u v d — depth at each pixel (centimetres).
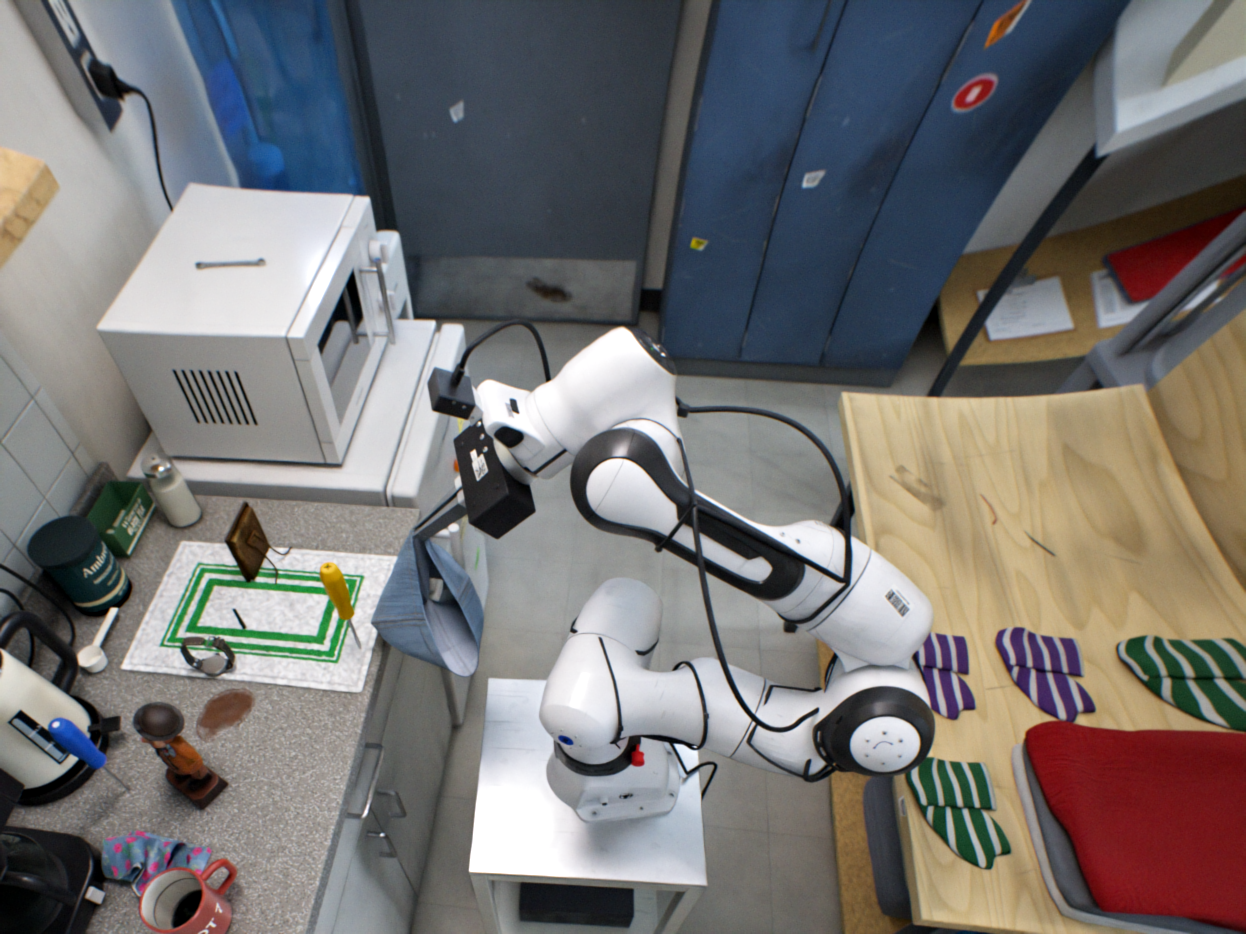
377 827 133.9
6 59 119.2
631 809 117.5
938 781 109.4
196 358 118.3
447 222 281.2
